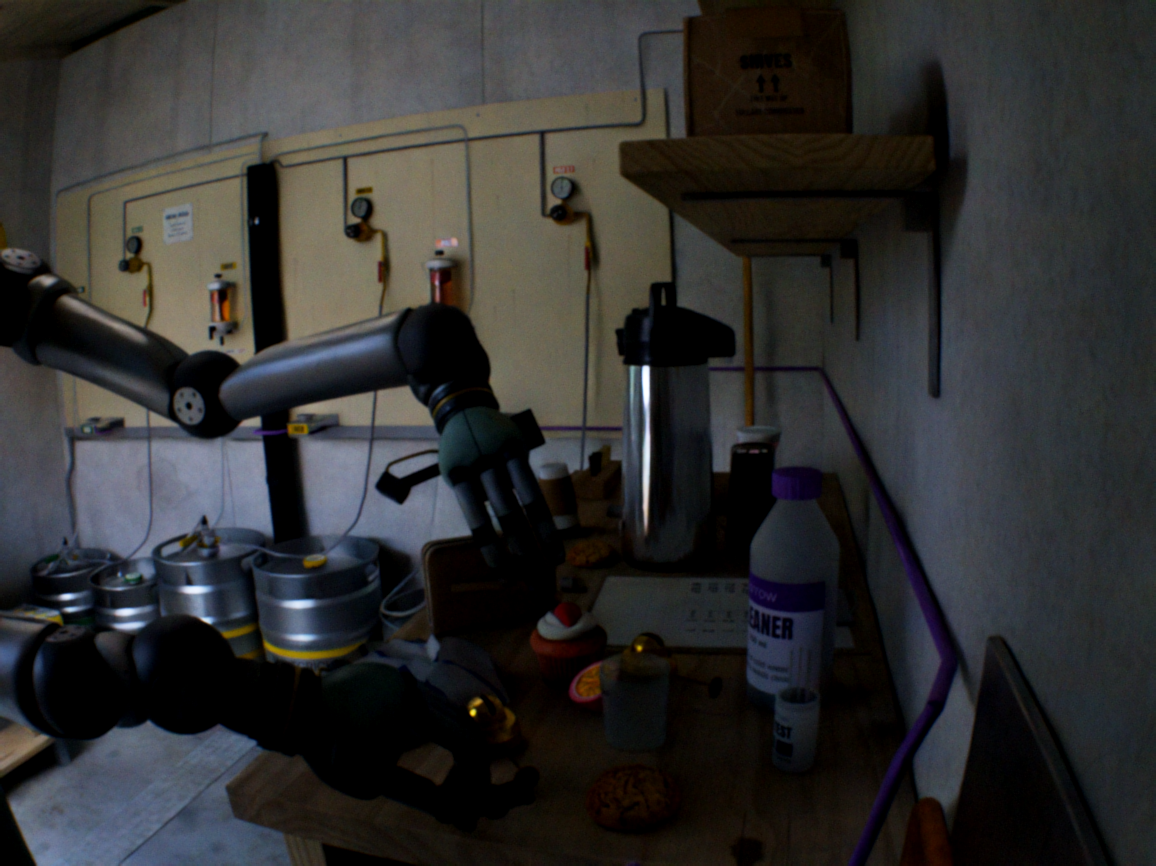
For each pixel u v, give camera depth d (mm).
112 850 1593
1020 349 355
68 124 2598
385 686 484
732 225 884
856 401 1212
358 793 478
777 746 606
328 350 802
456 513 2482
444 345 711
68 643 417
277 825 580
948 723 481
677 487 1061
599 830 545
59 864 1471
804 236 1082
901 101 654
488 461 651
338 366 801
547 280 2261
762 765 617
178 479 2726
